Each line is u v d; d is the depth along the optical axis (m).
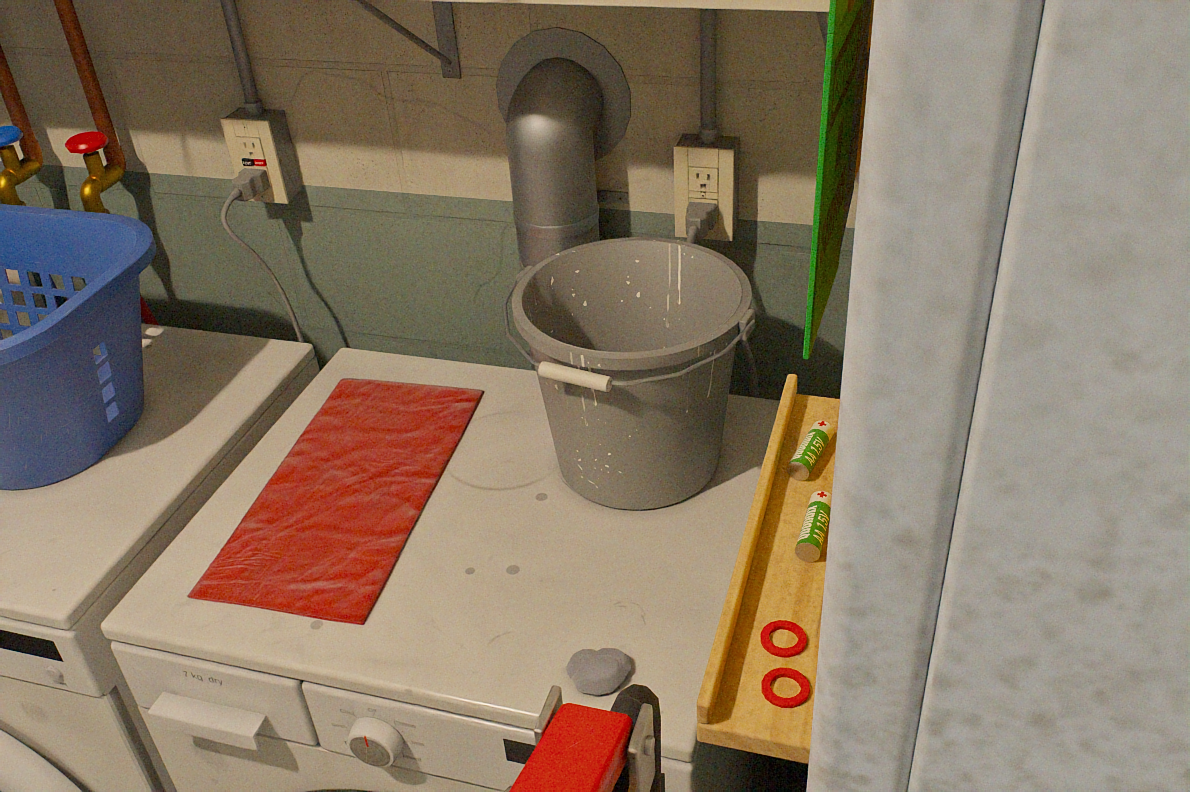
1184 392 0.082
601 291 1.233
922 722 0.111
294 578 1.115
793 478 0.688
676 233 1.328
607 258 1.216
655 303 1.242
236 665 1.055
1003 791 0.113
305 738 1.091
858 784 0.122
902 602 0.105
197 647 1.057
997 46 0.074
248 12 1.373
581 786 0.294
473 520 1.179
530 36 1.281
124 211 1.622
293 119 1.445
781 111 1.250
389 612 1.076
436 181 1.437
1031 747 0.108
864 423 0.094
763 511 0.652
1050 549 0.094
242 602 1.092
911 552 0.101
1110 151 0.073
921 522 0.098
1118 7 0.068
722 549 1.121
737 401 1.326
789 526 0.654
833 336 1.400
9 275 1.677
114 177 1.507
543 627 1.049
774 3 0.920
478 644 1.036
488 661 1.018
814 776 0.125
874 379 0.091
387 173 1.452
